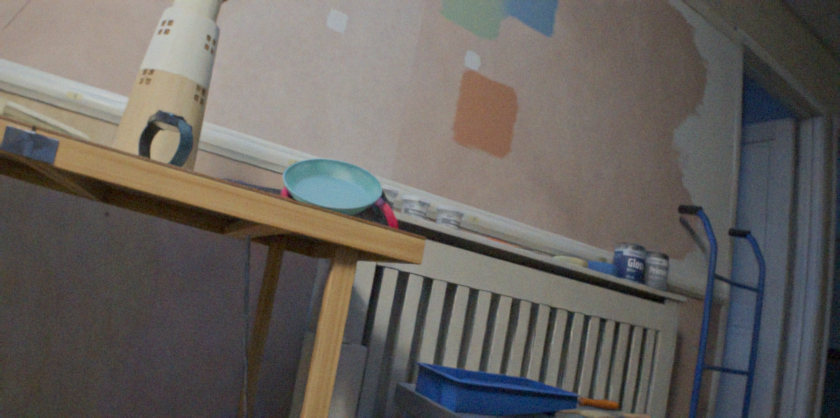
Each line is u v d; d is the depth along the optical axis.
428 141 1.410
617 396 1.456
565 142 1.629
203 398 1.121
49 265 0.995
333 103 1.297
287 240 1.168
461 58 1.472
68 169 0.524
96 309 1.033
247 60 1.206
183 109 0.753
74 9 1.035
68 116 1.025
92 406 1.015
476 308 1.258
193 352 1.119
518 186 1.536
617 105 1.749
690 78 1.959
